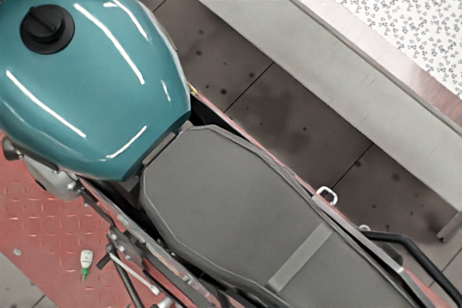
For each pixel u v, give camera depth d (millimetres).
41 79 1488
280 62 2822
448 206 2916
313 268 1423
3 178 2415
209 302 1909
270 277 1430
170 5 3142
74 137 1503
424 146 2737
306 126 3001
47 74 1489
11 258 2345
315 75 2809
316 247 1436
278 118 3010
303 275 1421
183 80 1591
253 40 2846
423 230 2890
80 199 2398
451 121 2134
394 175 2949
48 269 2337
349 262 1421
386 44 2192
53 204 2393
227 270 1474
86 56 1505
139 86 1532
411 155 2727
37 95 1486
